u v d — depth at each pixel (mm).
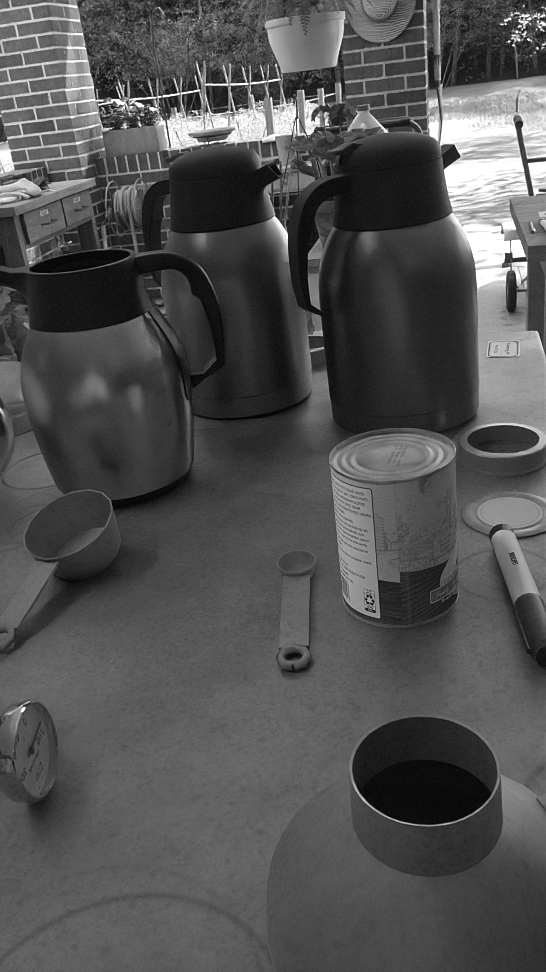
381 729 329
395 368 730
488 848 296
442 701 448
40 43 4556
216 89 41333
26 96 4700
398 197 687
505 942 286
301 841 338
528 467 671
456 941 285
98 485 685
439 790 395
